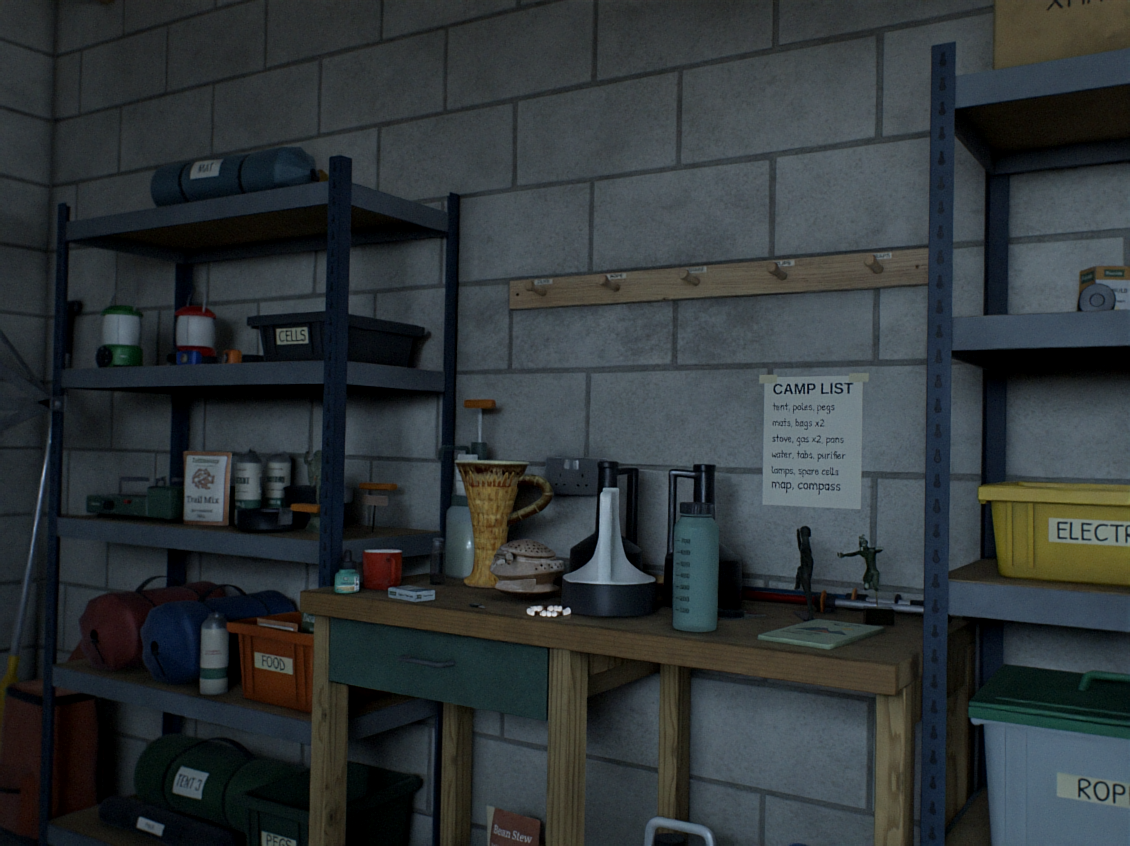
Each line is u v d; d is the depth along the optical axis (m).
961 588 1.614
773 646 1.700
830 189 2.221
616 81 2.507
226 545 2.529
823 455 2.210
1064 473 1.970
